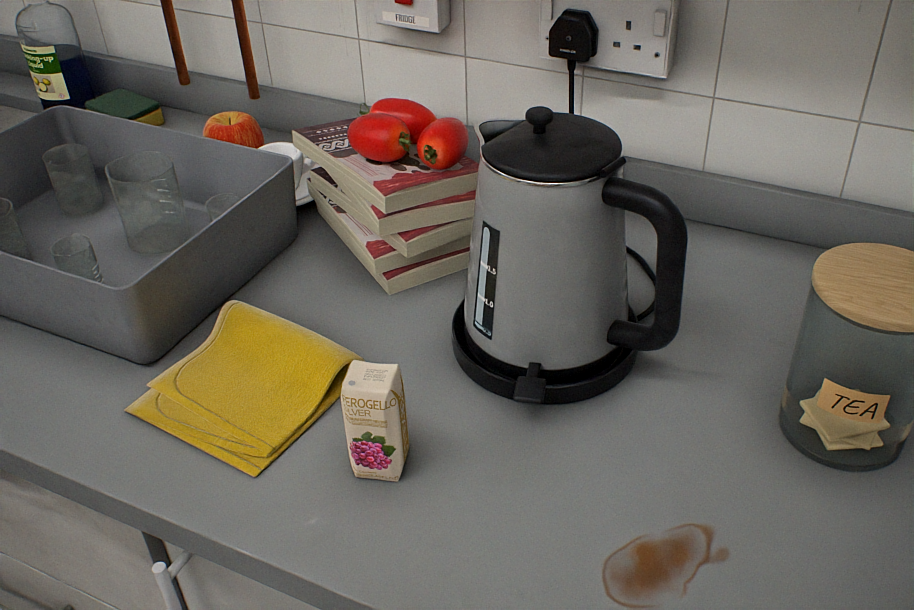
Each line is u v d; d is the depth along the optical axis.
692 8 0.922
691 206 1.036
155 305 0.831
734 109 0.962
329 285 0.957
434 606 0.641
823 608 0.633
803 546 0.676
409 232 0.913
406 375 0.839
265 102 1.236
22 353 0.876
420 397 0.815
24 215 1.078
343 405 0.692
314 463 0.753
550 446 0.763
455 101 1.113
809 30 0.884
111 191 1.121
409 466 0.748
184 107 1.311
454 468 0.745
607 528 0.693
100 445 0.775
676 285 0.721
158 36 1.272
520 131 0.752
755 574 0.657
